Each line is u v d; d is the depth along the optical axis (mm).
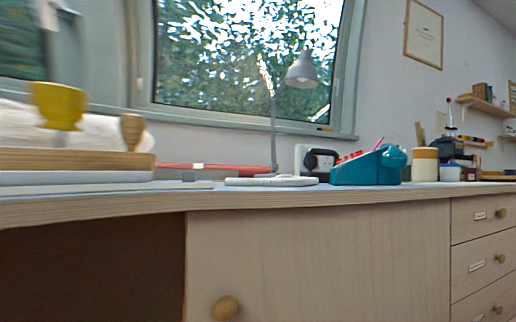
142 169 458
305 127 1547
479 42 2863
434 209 613
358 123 1722
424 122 2192
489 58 3011
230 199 277
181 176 570
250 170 1088
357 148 1715
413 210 564
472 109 2715
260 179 429
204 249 265
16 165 395
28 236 454
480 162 2552
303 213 385
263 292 321
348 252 443
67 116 419
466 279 701
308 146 884
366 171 611
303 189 384
